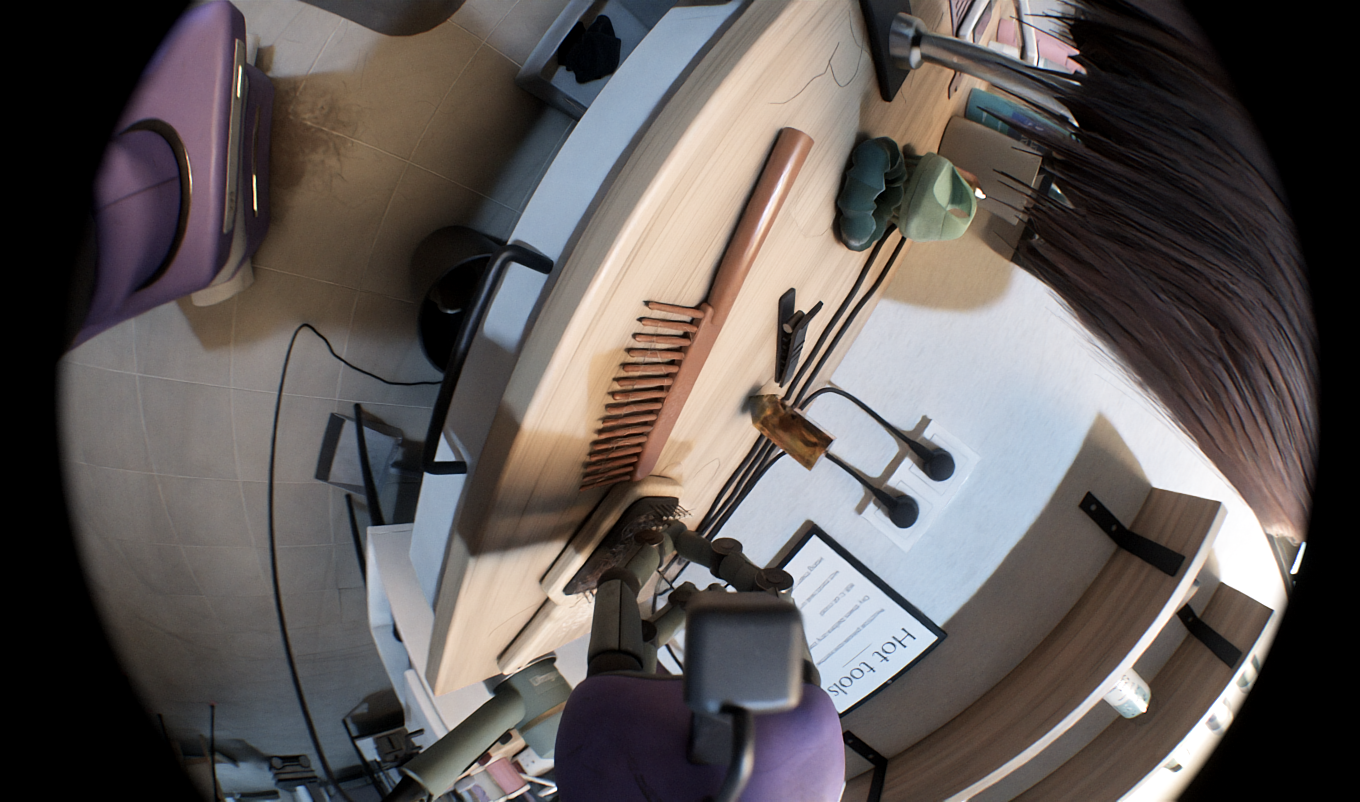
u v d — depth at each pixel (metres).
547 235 0.207
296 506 0.635
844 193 0.195
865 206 0.191
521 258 0.180
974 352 0.366
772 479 0.494
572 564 0.210
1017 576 0.300
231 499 0.441
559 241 0.198
